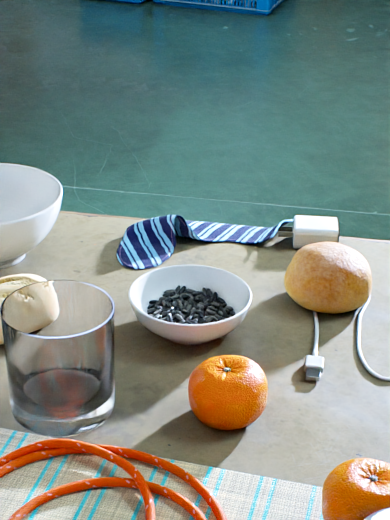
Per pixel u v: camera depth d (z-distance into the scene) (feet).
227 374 2.475
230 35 14.306
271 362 2.788
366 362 2.797
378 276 3.224
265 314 3.008
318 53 13.641
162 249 3.338
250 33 14.414
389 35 14.466
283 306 3.050
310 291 2.963
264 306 3.048
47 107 11.610
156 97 11.980
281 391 2.671
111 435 2.496
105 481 2.308
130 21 14.835
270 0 15.123
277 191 9.718
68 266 3.240
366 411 2.602
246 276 3.207
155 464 2.377
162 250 3.332
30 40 13.900
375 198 9.623
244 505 2.277
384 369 2.769
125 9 15.414
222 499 2.293
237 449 2.458
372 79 12.726
